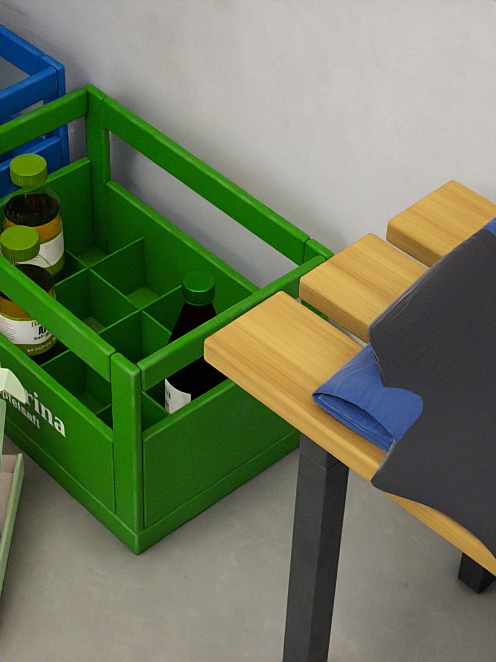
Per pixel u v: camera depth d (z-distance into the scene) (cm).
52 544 167.9
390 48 149.3
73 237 194.0
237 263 185.9
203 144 179.7
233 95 171.1
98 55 187.2
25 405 170.7
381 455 117.7
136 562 166.5
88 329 152.8
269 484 174.9
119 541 168.4
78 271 185.9
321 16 154.4
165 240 184.4
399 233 137.4
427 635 160.8
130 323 178.7
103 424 160.2
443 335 119.6
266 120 168.8
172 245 183.8
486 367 120.3
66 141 192.5
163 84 180.0
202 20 168.9
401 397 118.5
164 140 175.3
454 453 116.3
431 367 119.6
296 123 165.2
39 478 174.5
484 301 120.5
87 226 194.8
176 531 169.7
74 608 161.9
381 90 153.0
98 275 183.0
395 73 150.4
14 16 197.2
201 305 158.6
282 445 176.1
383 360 118.5
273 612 162.3
